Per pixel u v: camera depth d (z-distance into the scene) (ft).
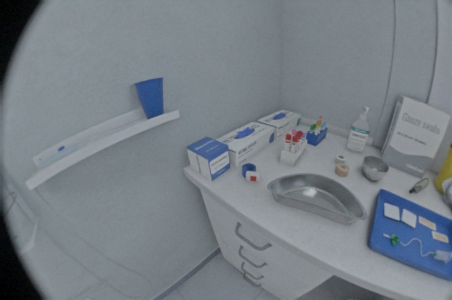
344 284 2.142
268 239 1.200
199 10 1.173
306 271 1.057
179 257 2.097
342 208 1.168
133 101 1.084
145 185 1.399
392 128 1.553
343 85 2.072
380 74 1.625
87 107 0.783
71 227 0.767
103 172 1.014
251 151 1.862
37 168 0.496
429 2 0.584
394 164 1.563
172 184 1.676
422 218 0.857
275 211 1.215
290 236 1.009
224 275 2.567
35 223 0.404
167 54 1.159
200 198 2.116
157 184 1.515
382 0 1.066
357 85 1.927
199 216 2.210
